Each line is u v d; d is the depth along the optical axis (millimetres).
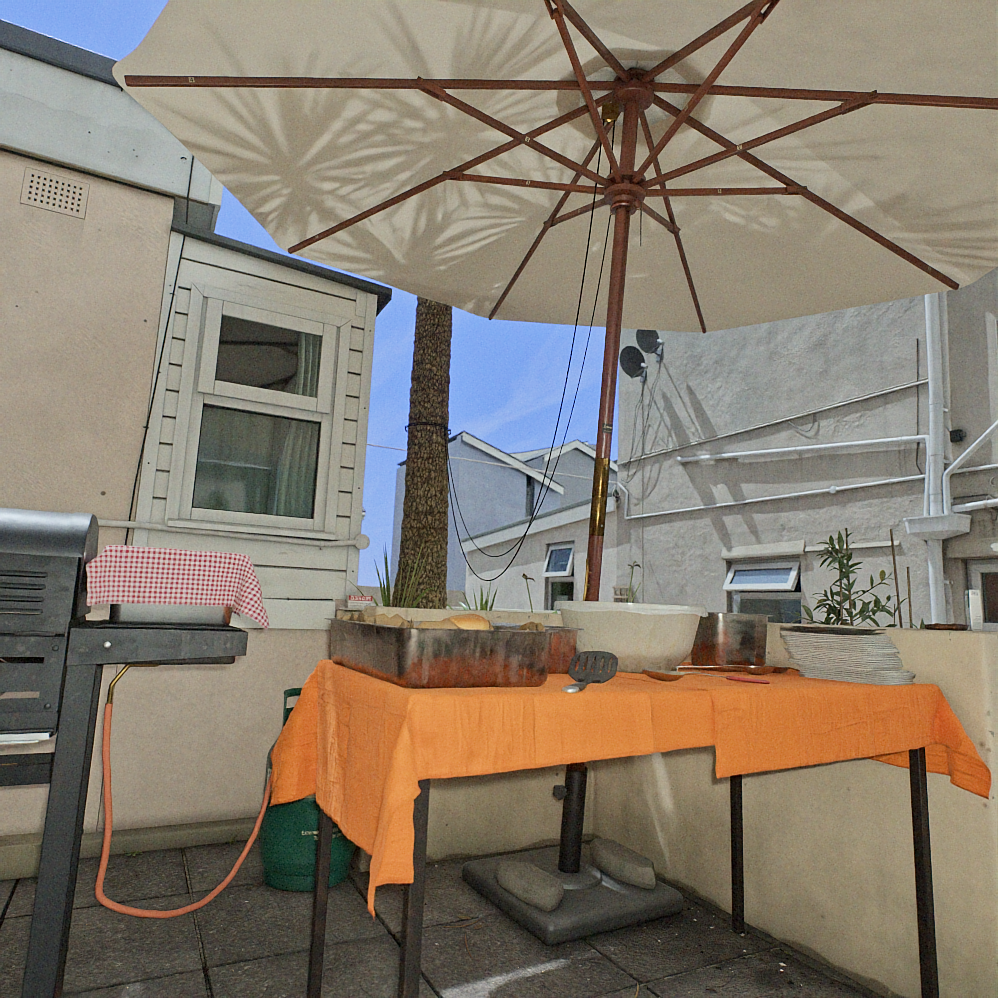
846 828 1743
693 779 2222
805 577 6410
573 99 2213
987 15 1431
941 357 5509
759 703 1287
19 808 2280
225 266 2809
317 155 2220
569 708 1103
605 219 2776
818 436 6446
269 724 2674
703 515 7659
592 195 2662
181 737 2527
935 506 5308
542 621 2669
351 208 2616
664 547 8174
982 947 1449
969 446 5246
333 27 1634
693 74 2034
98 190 2621
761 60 1853
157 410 2617
